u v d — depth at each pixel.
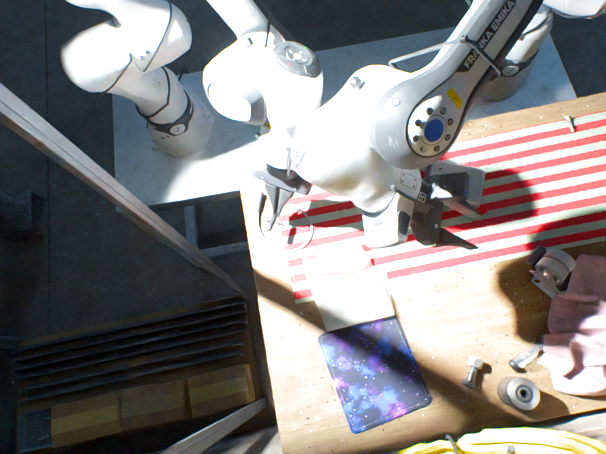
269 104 0.605
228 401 1.453
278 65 0.563
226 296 1.745
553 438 0.382
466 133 0.923
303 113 0.605
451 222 0.863
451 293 0.820
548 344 0.759
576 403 0.752
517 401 0.706
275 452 1.034
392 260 0.844
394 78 0.471
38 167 1.970
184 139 1.091
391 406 0.761
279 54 0.569
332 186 0.545
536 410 0.751
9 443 1.614
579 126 0.915
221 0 0.649
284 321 0.818
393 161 0.471
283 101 0.589
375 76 0.504
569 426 0.714
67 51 0.793
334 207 0.884
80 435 1.415
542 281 0.800
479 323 0.801
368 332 0.802
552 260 0.760
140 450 1.585
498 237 0.849
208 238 1.826
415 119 0.433
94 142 1.997
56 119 2.045
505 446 0.417
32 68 2.143
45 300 1.776
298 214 0.883
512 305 0.808
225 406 1.449
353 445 0.748
